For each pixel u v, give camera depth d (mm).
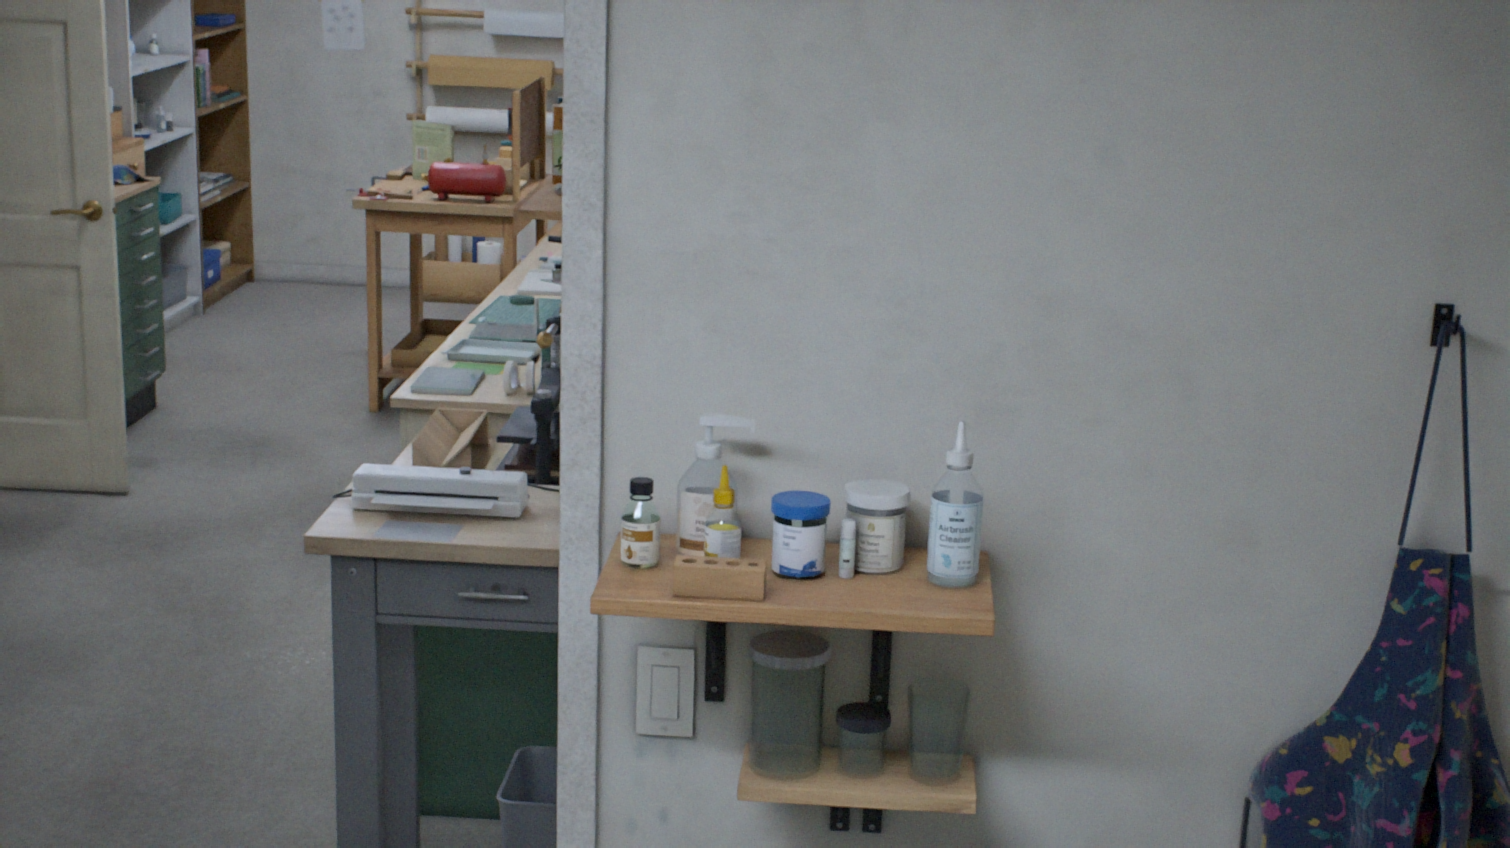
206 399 8509
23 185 6956
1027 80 2390
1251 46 2371
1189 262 2442
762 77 2399
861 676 2599
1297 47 2370
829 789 2502
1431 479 2505
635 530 2404
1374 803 2530
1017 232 2439
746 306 2473
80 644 5934
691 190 2437
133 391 7980
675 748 2634
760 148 2421
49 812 4927
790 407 2506
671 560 2456
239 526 6993
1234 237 2432
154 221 8109
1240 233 2430
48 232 6997
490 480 4289
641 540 2407
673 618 2328
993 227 2438
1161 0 2360
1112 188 2421
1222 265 2441
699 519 2448
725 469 2375
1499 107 2381
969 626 2319
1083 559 2547
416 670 4627
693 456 2527
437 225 8218
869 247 2449
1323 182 2411
